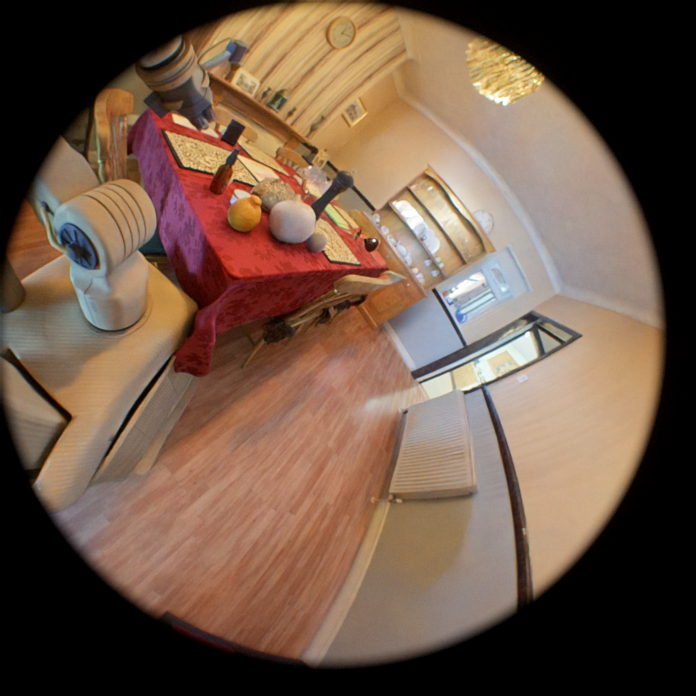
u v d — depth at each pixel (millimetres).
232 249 297
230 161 275
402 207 2063
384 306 2280
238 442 740
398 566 554
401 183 1975
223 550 412
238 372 923
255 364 1024
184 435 589
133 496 326
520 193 1195
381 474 1263
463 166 1519
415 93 1181
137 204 109
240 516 549
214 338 339
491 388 1339
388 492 1110
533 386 978
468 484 709
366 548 747
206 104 98
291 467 848
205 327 296
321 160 1943
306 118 1153
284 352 1226
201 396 724
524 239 1488
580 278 963
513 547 314
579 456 380
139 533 261
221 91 565
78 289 102
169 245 355
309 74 712
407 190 1948
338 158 2173
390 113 1566
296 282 480
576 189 518
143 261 172
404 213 2067
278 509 672
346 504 919
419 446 1240
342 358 1666
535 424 752
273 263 366
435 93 970
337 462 1061
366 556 690
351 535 800
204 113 118
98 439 120
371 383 1811
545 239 1253
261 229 396
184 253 323
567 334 984
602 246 539
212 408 736
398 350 2842
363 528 878
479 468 830
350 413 1385
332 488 929
